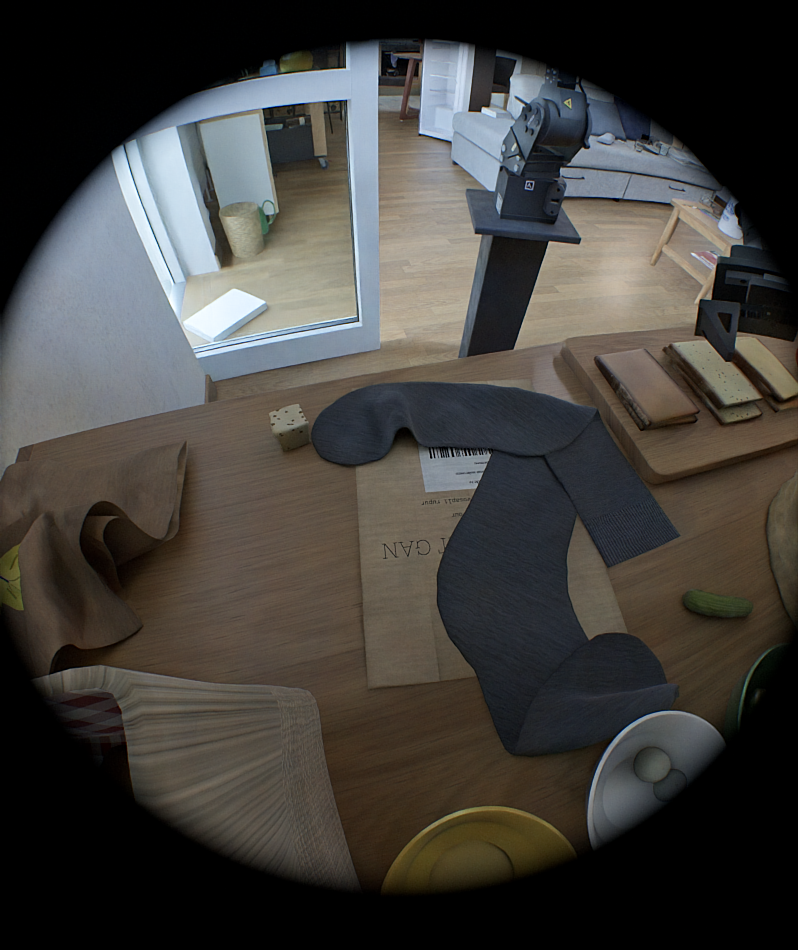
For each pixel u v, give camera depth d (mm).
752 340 366
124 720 52
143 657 210
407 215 2347
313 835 122
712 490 290
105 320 693
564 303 1846
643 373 328
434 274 1939
